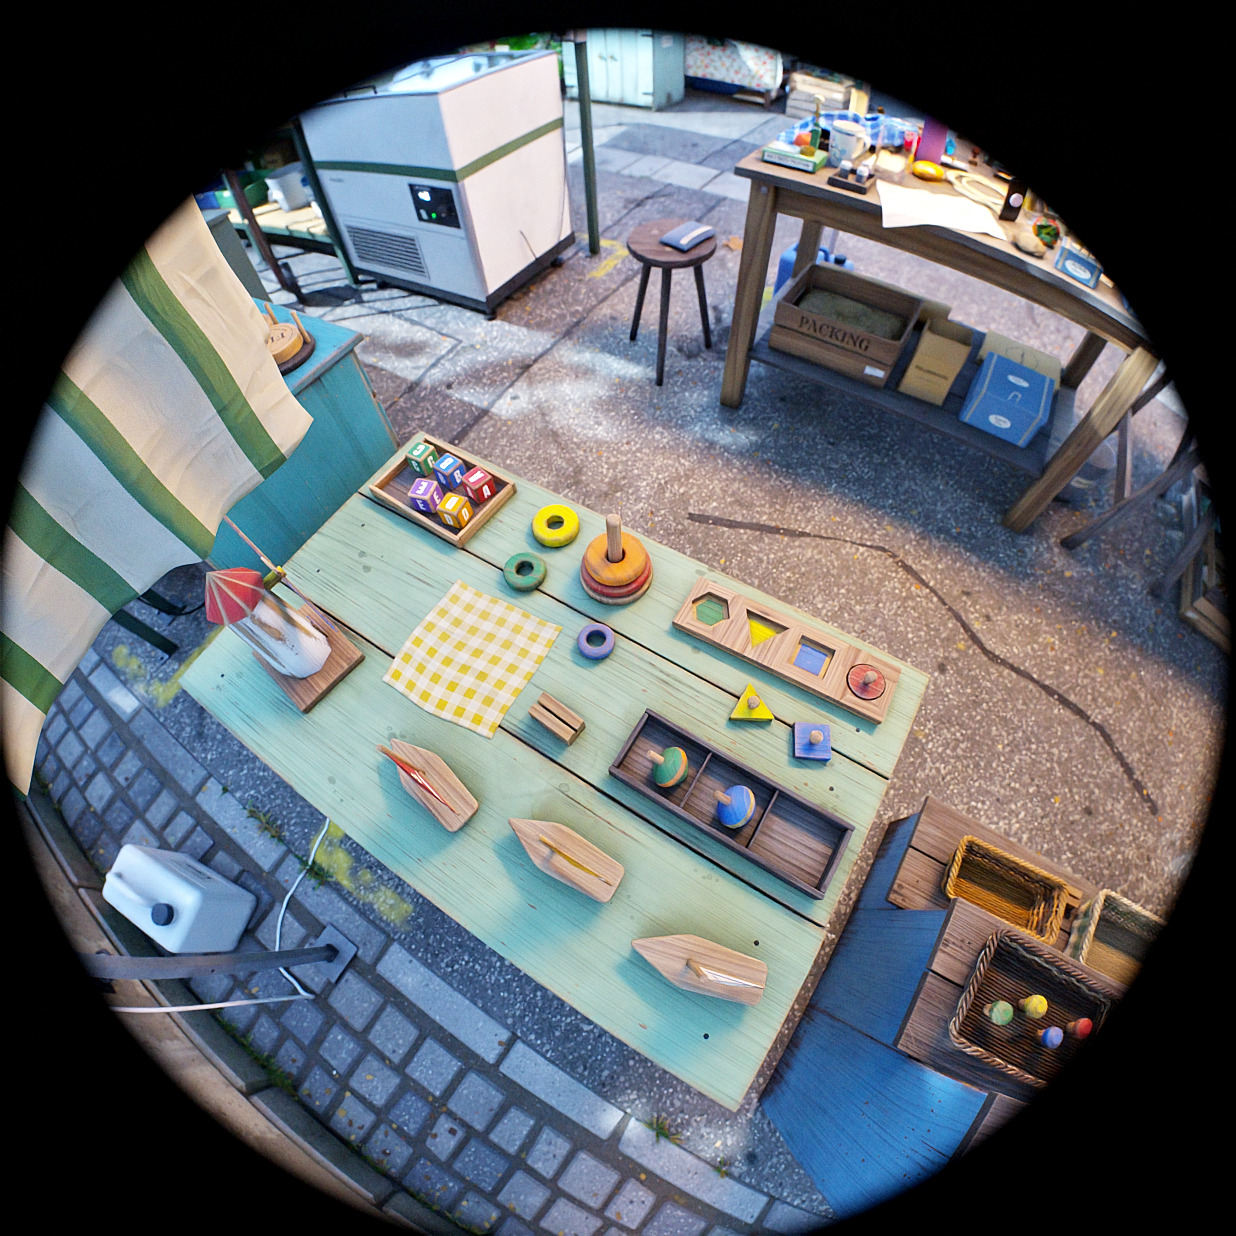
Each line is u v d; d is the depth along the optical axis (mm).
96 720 1488
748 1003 562
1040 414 1389
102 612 466
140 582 481
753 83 3203
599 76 3293
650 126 3255
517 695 765
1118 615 1502
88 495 407
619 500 1758
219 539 830
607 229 2553
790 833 664
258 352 482
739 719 730
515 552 876
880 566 1608
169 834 1333
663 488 1772
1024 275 1090
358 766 729
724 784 694
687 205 2654
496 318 2236
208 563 833
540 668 783
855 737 720
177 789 1395
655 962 585
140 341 369
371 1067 1092
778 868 625
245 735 755
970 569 1592
